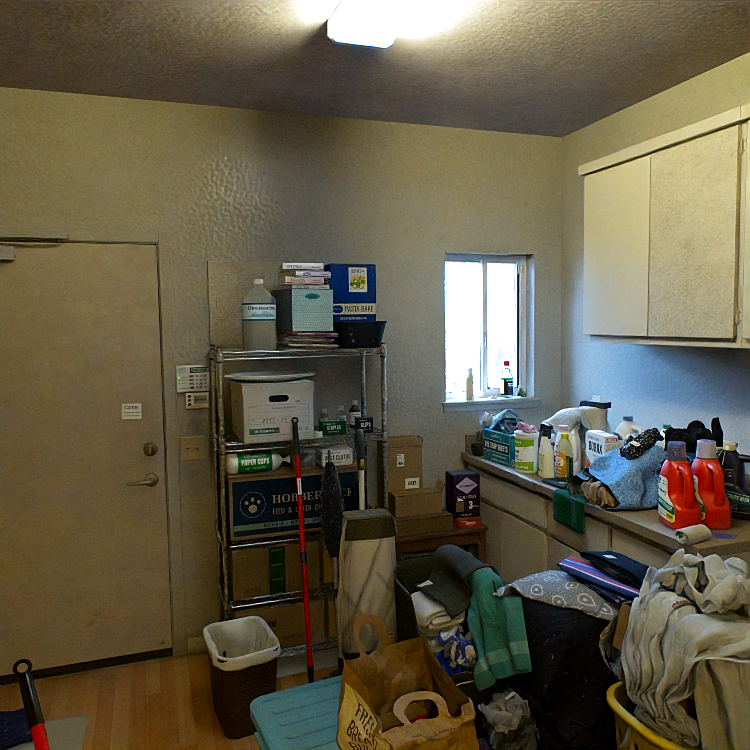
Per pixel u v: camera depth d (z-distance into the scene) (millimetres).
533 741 2120
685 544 2191
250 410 2948
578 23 2372
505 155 3739
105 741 2642
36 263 3002
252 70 2766
